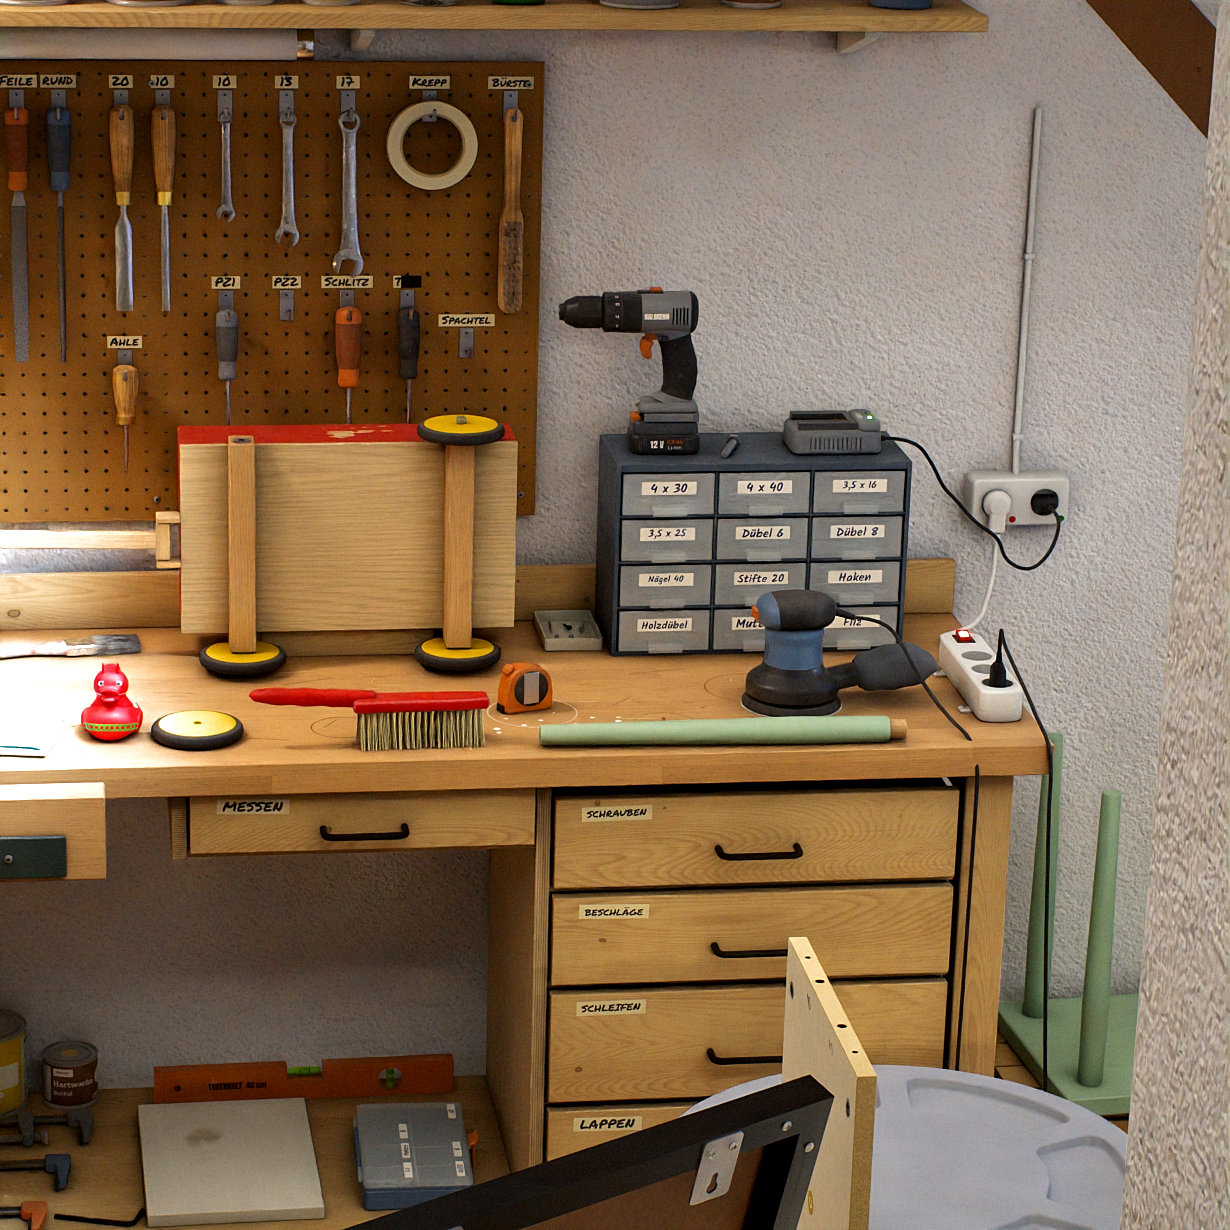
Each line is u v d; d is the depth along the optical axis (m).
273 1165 4.579
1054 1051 4.827
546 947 4.345
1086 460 4.799
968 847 4.384
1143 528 4.841
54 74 4.419
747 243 4.638
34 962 4.808
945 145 4.634
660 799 4.289
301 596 4.508
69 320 4.518
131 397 4.515
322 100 4.476
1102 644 4.886
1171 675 1.768
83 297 4.511
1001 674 4.380
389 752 4.220
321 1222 4.471
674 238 4.622
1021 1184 3.488
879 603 4.617
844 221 4.647
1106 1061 4.801
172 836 4.231
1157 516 4.839
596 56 4.533
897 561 4.631
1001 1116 3.662
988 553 4.820
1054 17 4.602
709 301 4.655
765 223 4.633
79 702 4.361
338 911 4.848
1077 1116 3.638
